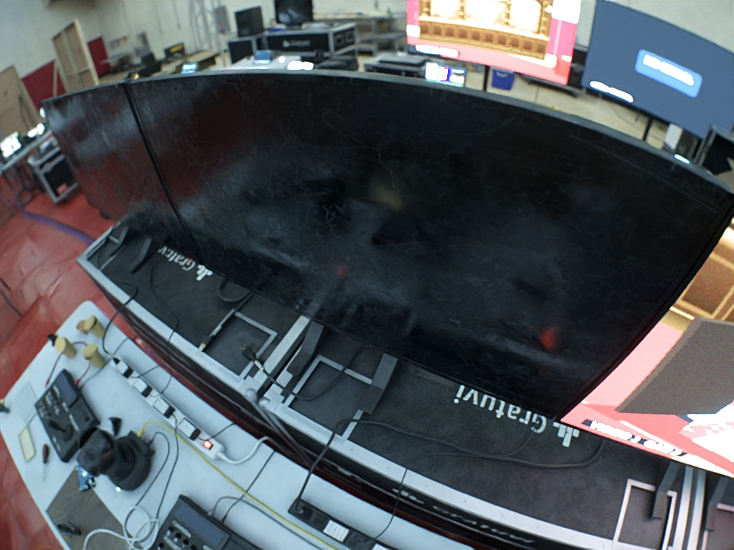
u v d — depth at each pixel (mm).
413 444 708
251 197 596
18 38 6635
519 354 536
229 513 757
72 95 678
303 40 3441
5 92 5516
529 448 675
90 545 621
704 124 1763
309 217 557
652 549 456
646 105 2041
